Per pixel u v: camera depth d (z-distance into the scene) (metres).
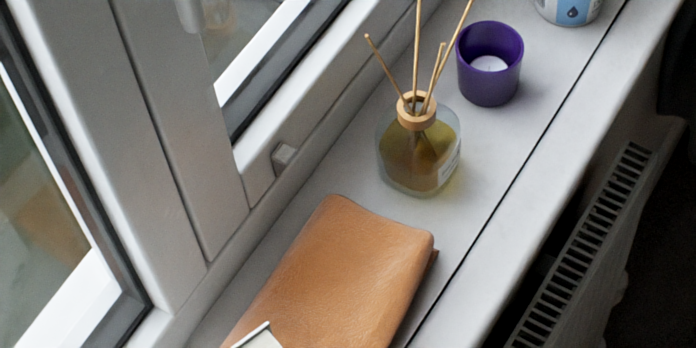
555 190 0.970
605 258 1.223
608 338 1.875
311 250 0.918
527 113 1.016
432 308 0.927
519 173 0.993
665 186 2.030
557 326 1.153
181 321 0.884
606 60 1.044
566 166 0.983
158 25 0.668
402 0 1.000
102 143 0.669
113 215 0.746
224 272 0.917
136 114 0.690
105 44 0.626
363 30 0.952
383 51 1.012
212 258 0.887
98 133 0.660
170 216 0.790
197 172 0.799
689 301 1.901
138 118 0.694
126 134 0.689
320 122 0.963
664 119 1.834
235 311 0.926
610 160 1.465
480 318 0.909
